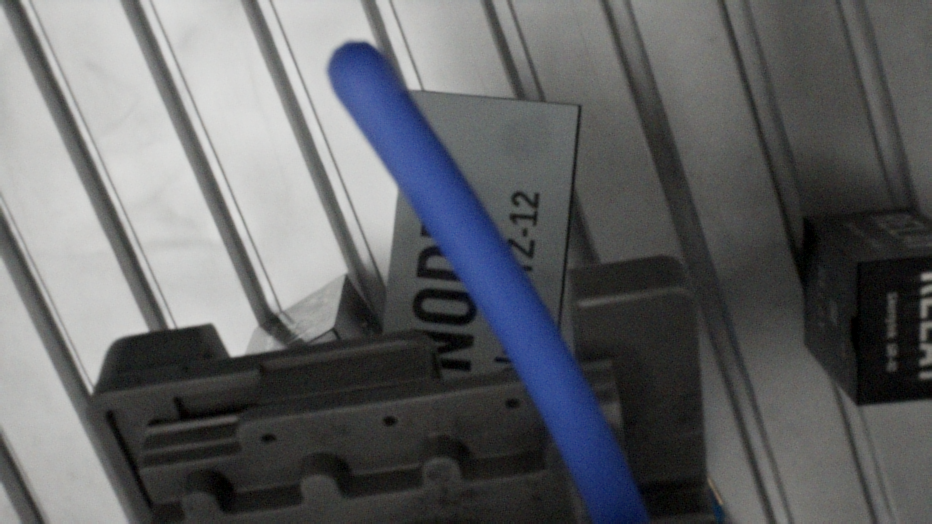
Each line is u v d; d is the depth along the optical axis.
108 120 0.453
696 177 0.464
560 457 0.197
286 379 0.206
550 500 0.203
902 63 0.455
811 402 0.490
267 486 0.207
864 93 0.469
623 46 0.462
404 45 0.460
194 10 0.443
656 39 0.450
